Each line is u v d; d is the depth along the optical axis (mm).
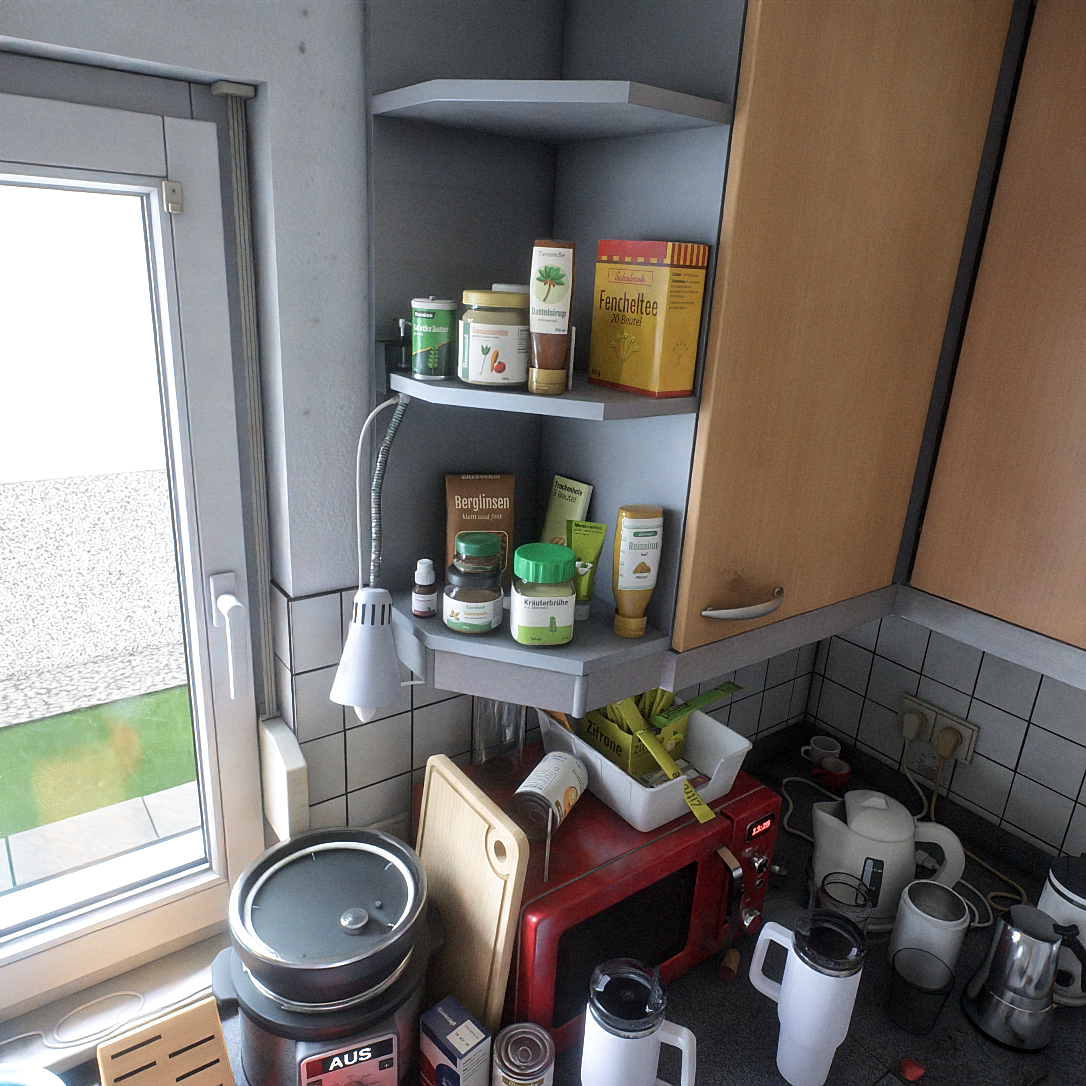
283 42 824
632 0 884
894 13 872
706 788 1150
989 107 1025
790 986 1016
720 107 793
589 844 1080
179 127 836
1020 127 1027
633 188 925
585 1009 1072
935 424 1173
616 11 906
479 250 997
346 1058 897
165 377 913
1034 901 1398
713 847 1137
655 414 864
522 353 851
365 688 927
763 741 1746
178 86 842
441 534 1088
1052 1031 1143
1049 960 1090
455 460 1066
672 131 867
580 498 1064
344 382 969
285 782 1034
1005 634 1141
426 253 958
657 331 848
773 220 856
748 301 870
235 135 861
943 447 1167
